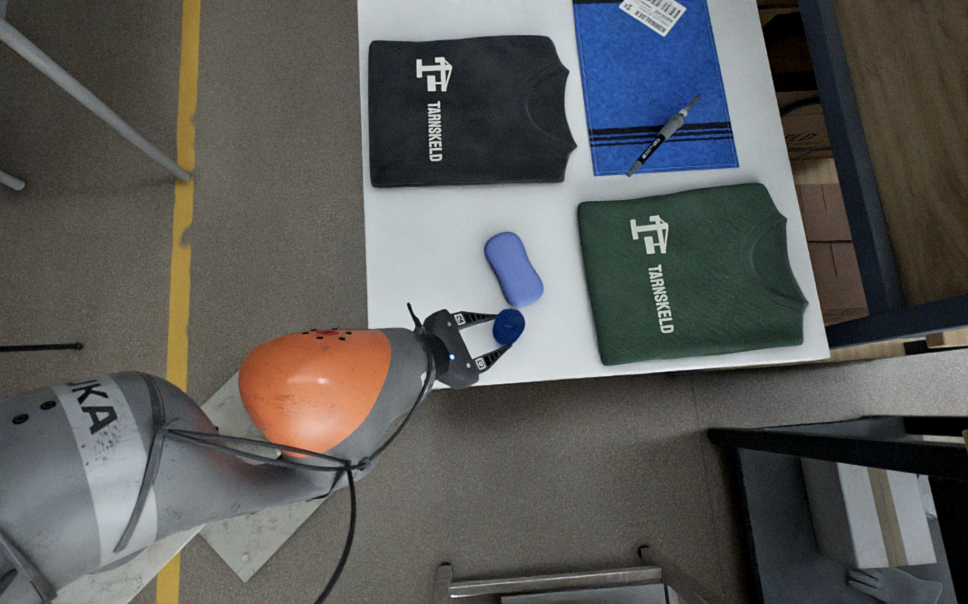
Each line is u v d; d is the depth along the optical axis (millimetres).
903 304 733
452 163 819
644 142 848
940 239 673
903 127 717
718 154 847
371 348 501
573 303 795
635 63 877
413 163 818
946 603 1299
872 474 1221
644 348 763
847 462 965
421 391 546
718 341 768
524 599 1259
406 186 823
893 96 729
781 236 815
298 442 448
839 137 803
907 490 1216
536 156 830
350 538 357
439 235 812
